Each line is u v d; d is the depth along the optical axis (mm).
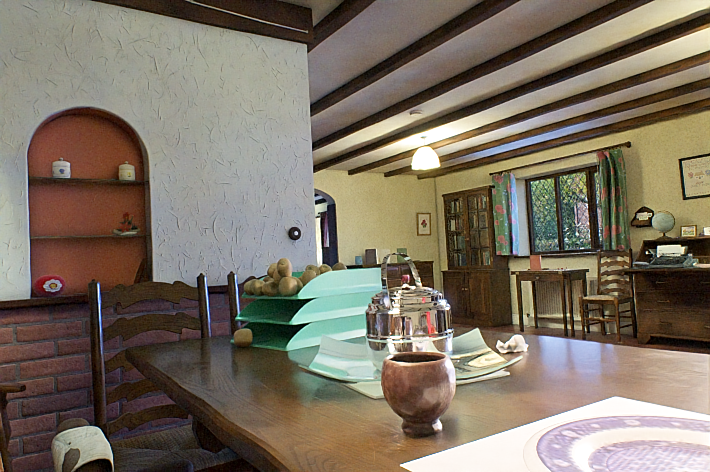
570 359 969
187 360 1180
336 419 676
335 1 2594
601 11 2807
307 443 591
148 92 2212
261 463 592
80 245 2138
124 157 2253
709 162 4984
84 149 2170
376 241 7605
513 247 6794
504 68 3659
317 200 10577
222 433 694
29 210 2049
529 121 5178
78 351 1982
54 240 2088
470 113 4533
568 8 2803
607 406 668
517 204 7011
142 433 2083
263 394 828
